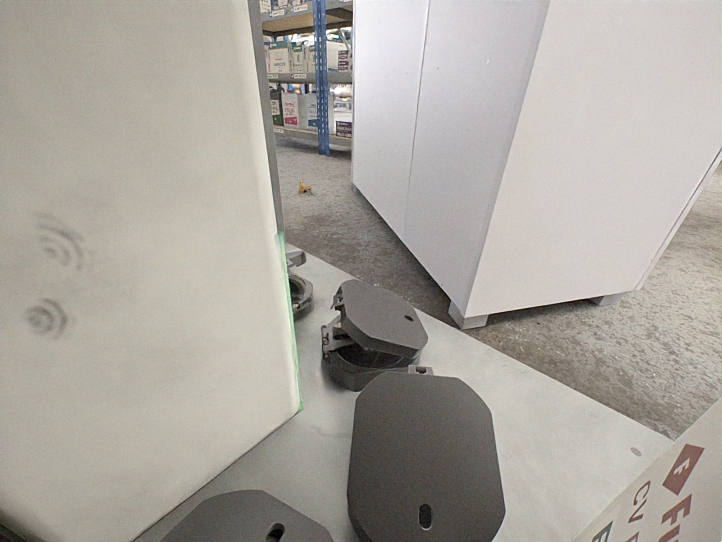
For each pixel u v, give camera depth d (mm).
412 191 726
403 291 683
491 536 124
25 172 73
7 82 66
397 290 686
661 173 490
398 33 715
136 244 95
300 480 170
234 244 120
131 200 90
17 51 66
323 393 220
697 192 538
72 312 90
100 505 122
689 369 510
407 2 652
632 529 93
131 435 119
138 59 80
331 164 1887
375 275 740
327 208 1159
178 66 87
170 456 138
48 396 94
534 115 379
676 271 816
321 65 1902
